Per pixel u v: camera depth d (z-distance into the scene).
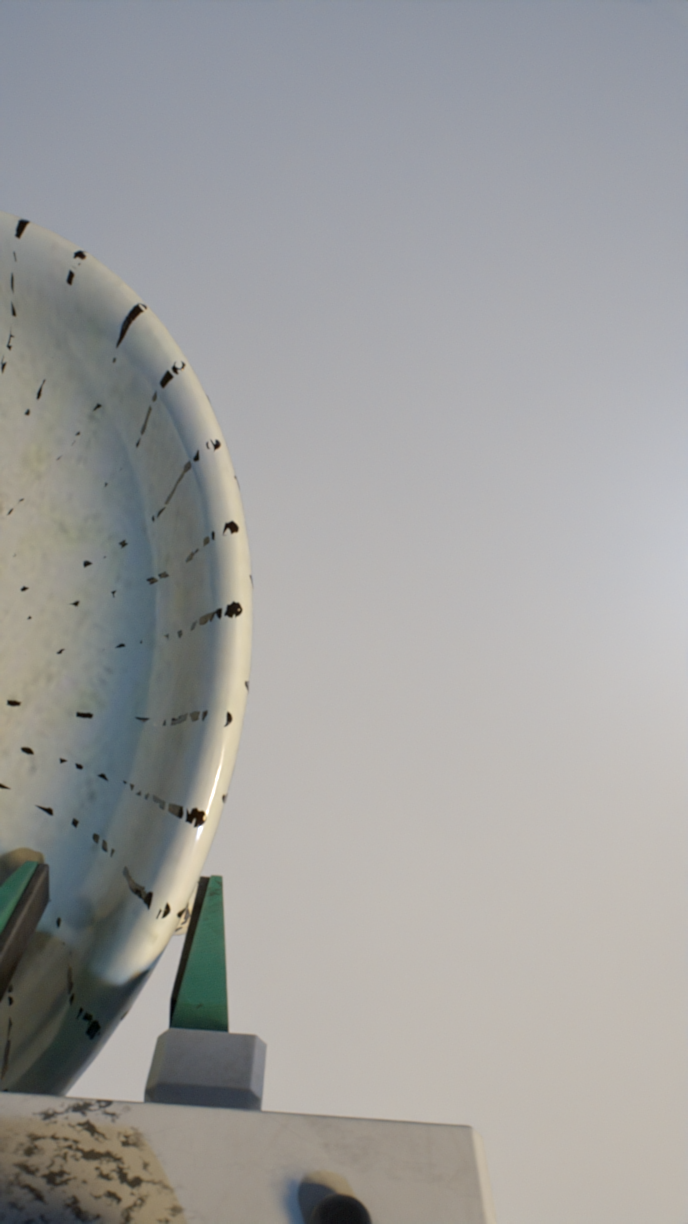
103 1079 0.343
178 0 0.343
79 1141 0.100
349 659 0.341
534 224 0.339
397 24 0.341
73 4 0.344
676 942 0.337
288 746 0.341
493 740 0.339
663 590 0.338
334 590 0.341
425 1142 0.104
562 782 0.338
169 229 0.343
